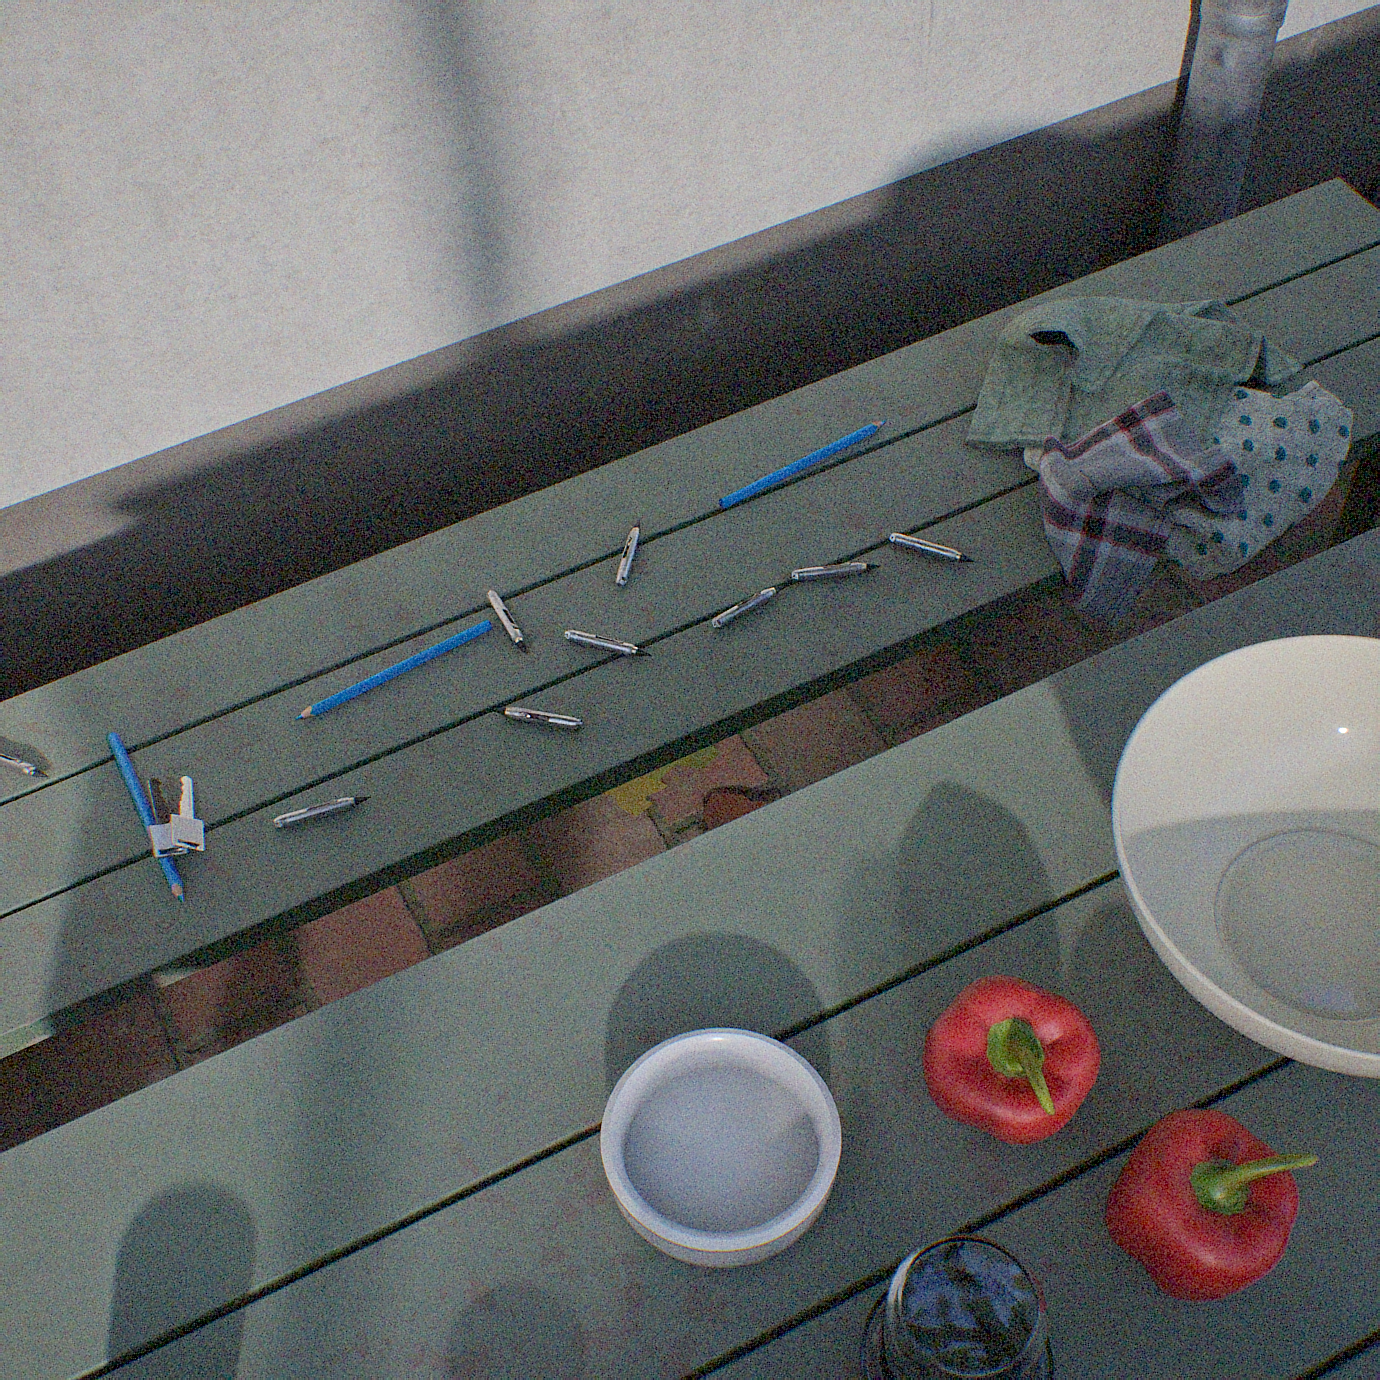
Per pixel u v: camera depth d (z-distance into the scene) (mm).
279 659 1569
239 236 1653
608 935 1042
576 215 1813
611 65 1710
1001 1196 945
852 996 1016
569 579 1612
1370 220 1857
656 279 1919
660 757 1514
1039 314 1700
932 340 1774
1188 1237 860
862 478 1671
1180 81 2077
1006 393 1715
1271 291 1800
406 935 1918
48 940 1414
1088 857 1062
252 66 1546
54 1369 908
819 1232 937
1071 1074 918
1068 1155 957
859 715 2065
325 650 1573
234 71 1541
